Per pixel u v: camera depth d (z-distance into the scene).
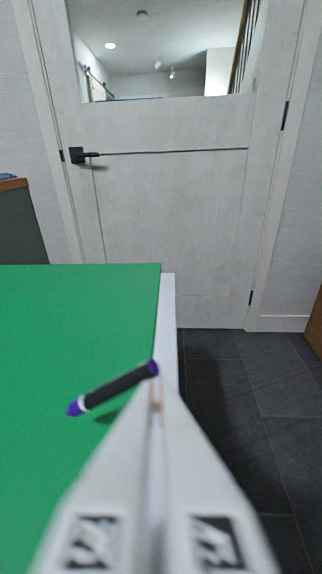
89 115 0.930
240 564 0.051
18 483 0.179
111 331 0.334
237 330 1.415
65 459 0.193
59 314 0.376
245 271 1.220
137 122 0.931
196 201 1.074
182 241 1.172
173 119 0.919
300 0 0.744
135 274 0.496
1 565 0.143
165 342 0.314
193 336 1.382
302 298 1.277
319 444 0.848
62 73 0.871
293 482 0.753
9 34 0.828
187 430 0.099
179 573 0.051
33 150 1.004
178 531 0.058
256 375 1.122
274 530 0.659
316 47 0.783
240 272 1.224
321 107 0.872
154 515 0.163
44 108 0.915
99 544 0.055
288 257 1.167
